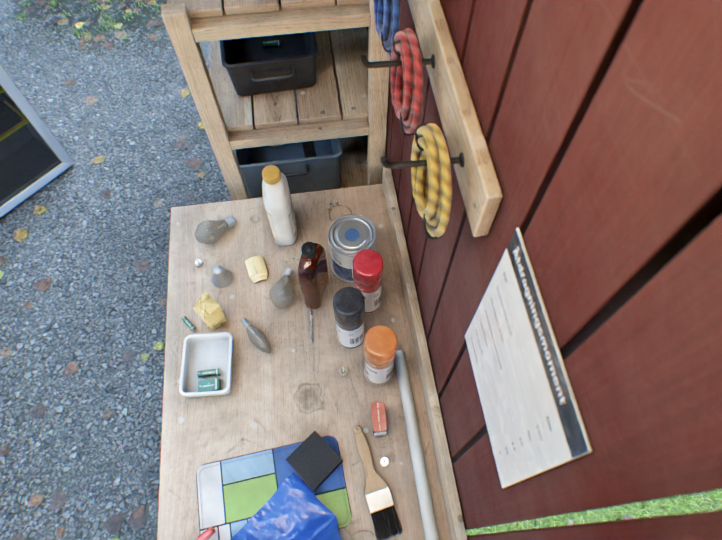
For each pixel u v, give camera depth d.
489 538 0.795
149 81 2.708
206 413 1.126
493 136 0.555
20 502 1.771
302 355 1.187
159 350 2.024
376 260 1.076
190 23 1.017
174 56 2.796
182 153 2.484
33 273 2.181
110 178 2.414
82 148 2.497
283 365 1.176
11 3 2.996
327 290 1.264
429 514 1.012
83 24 2.914
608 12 0.322
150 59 2.785
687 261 0.279
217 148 1.311
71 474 1.813
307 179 1.597
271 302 1.249
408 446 1.095
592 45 0.344
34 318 2.086
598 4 0.332
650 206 0.304
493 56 0.527
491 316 0.631
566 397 0.445
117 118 2.587
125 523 1.742
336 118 1.324
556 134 0.411
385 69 1.167
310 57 1.261
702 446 0.285
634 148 0.313
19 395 1.941
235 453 1.087
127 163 2.455
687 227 0.283
